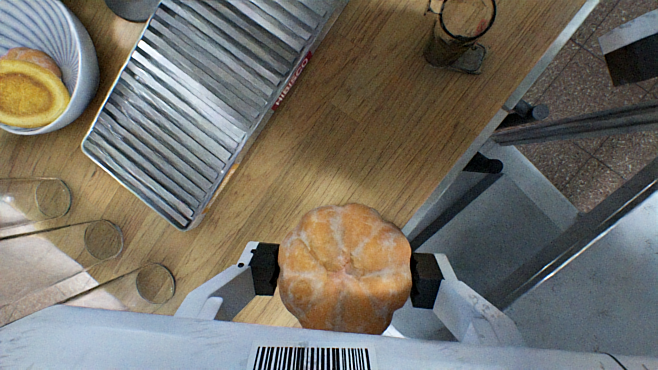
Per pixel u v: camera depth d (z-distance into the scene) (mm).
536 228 874
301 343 69
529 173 955
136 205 342
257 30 276
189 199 303
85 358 65
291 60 274
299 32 270
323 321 99
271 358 65
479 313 87
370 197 298
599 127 556
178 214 306
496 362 65
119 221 347
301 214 311
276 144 309
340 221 107
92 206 351
